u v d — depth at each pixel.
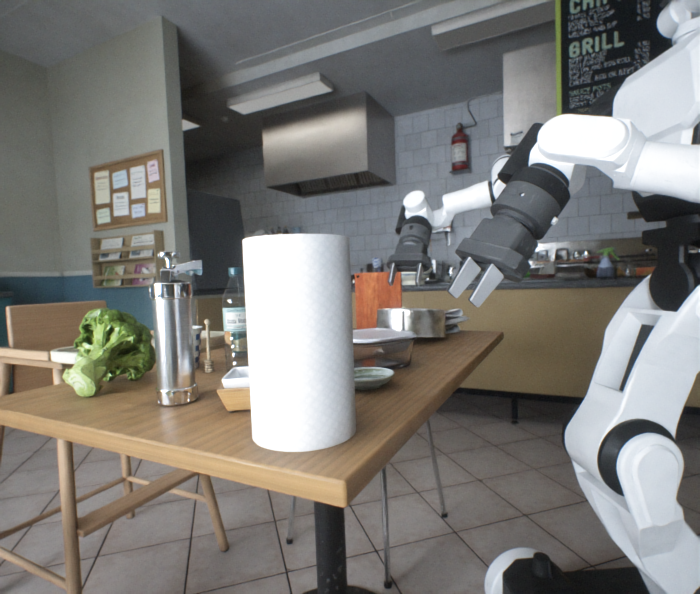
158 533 1.561
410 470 2.009
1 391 1.204
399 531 1.526
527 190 0.584
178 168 3.555
